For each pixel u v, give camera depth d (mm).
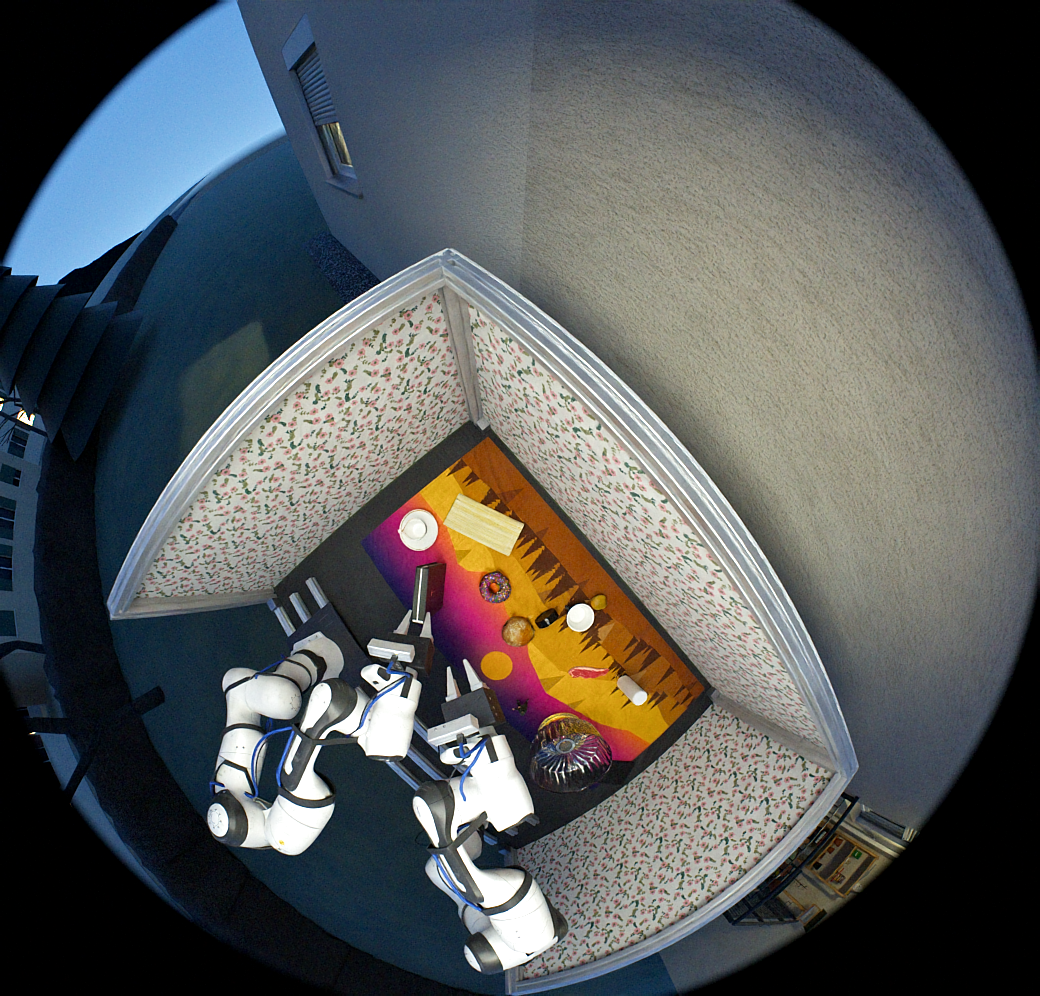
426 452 963
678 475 285
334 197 1607
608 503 578
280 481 513
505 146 442
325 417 496
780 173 143
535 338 330
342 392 484
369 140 705
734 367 457
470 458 961
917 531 170
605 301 643
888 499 231
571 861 386
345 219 1824
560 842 490
